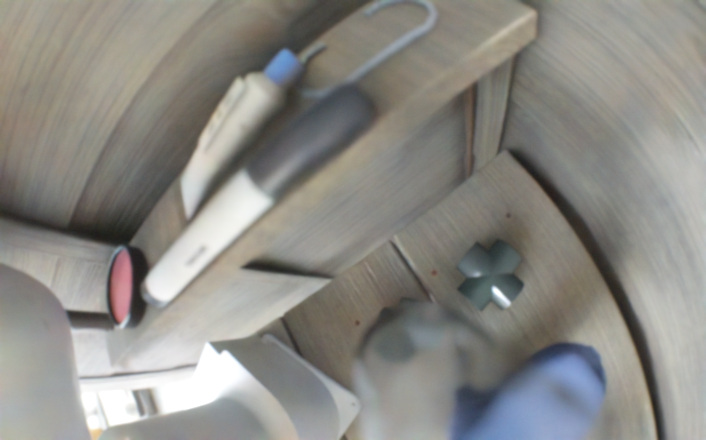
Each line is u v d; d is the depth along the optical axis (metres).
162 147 0.139
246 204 0.094
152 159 0.141
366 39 0.102
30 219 0.105
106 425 1.028
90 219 0.144
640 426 0.072
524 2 0.084
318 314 0.260
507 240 0.192
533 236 0.181
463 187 0.219
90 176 0.123
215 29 0.100
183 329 0.379
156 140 0.133
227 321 0.431
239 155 0.118
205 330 0.422
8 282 0.064
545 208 0.179
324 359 0.247
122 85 0.092
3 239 0.091
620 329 0.121
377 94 0.093
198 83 0.120
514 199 0.194
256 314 0.486
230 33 0.105
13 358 0.052
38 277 0.138
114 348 0.160
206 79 0.120
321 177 0.101
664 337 0.078
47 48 0.054
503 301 0.165
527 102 0.151
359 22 0.107
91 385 0.374
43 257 0.130
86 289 0.191
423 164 0.307
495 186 0.204
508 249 0.168
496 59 0.084
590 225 0.160
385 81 0.093
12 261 0.111
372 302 0.238
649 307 0.099
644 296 0.105
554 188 0.192
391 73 0.092
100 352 0.300
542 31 0.090
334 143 0.086
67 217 0.125
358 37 0.104
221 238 0.101
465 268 0.185
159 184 0.158
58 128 0.085
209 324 0.408
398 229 0.462
